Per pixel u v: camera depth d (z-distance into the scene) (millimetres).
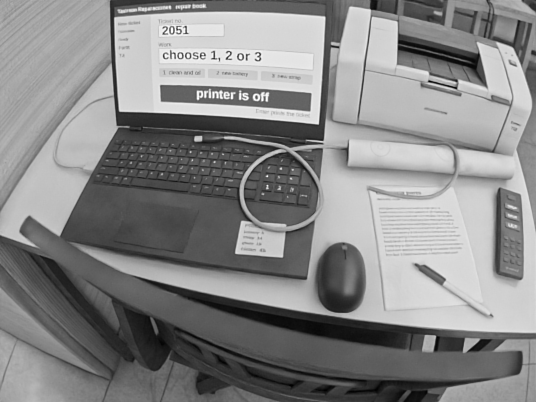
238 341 264
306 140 692
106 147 679
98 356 1036
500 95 556
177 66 629
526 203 584
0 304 820
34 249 575
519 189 605
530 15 967
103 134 731
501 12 979
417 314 481
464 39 638
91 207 594
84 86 840
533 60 2209
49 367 1141
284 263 522
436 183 621
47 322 804
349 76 634
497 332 449
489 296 485
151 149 665
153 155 656
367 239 560
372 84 631
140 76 648
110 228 567
